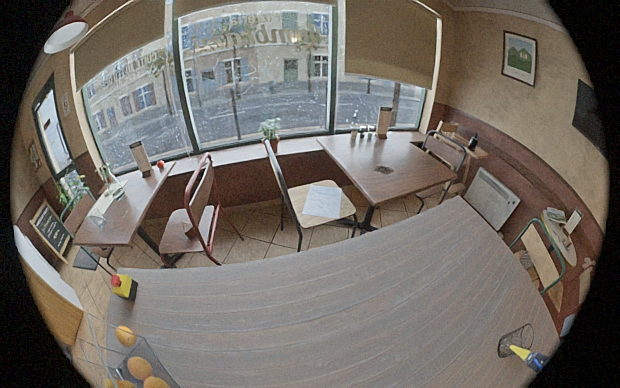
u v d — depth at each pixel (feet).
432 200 5.522
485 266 1.064
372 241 1.563
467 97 3.926
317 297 1.138
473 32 2.375
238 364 0.643
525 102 1.759
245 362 0.667
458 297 0.917
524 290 0.565
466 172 4.395
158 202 4.062
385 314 0.970
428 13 2.736
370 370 0.617
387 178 2.475
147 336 0.564
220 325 0.876
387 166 2.770
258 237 4.424
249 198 5.044
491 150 3.503
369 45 3.339
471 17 2.035
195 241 2.532
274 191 5.163
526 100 1.697
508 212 2.870
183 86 2.987
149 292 0.917
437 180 2.434
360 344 0.801
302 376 0.618
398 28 3.091
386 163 2.855
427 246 1.441
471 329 0.616
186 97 3.189
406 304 1.006
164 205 4.197
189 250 2.363
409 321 0.880
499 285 0.814
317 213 3.188
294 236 4.488
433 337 0.707
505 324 0.438
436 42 3.436
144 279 1.003
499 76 2.341
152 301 0.858
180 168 3.526
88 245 1.012
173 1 1.486
